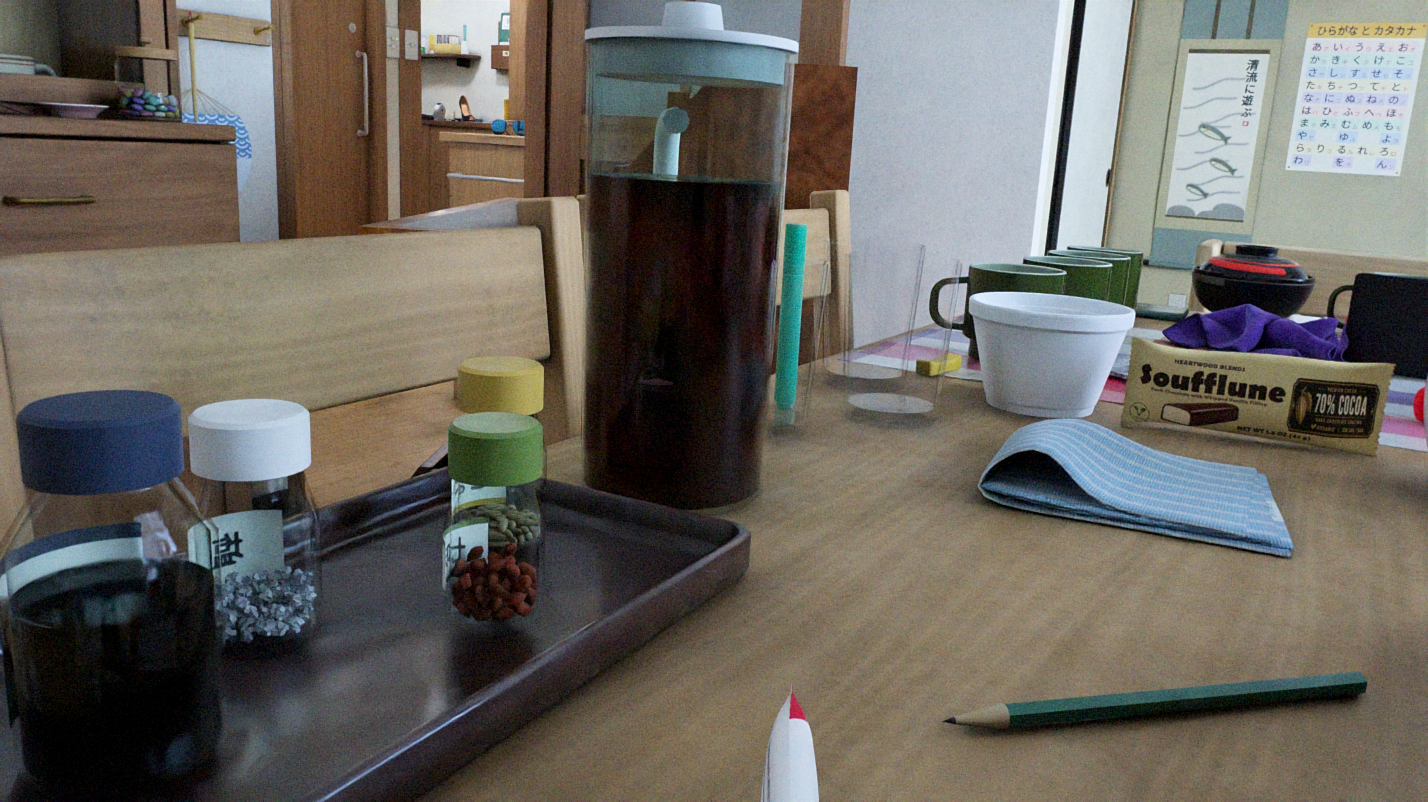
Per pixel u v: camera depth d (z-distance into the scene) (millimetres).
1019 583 474
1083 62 4556
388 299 660
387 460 3119
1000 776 326
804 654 397
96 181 1661
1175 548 529
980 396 840
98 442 266
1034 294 855
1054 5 2588
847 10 2720
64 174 1619
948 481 617
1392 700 387
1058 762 335
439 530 483
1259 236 5110
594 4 3112
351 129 4932
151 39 1765
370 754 309
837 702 364
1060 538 534
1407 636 442
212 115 2286
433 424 3522
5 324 473
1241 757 344
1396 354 1024
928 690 375
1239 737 356
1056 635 425
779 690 370
